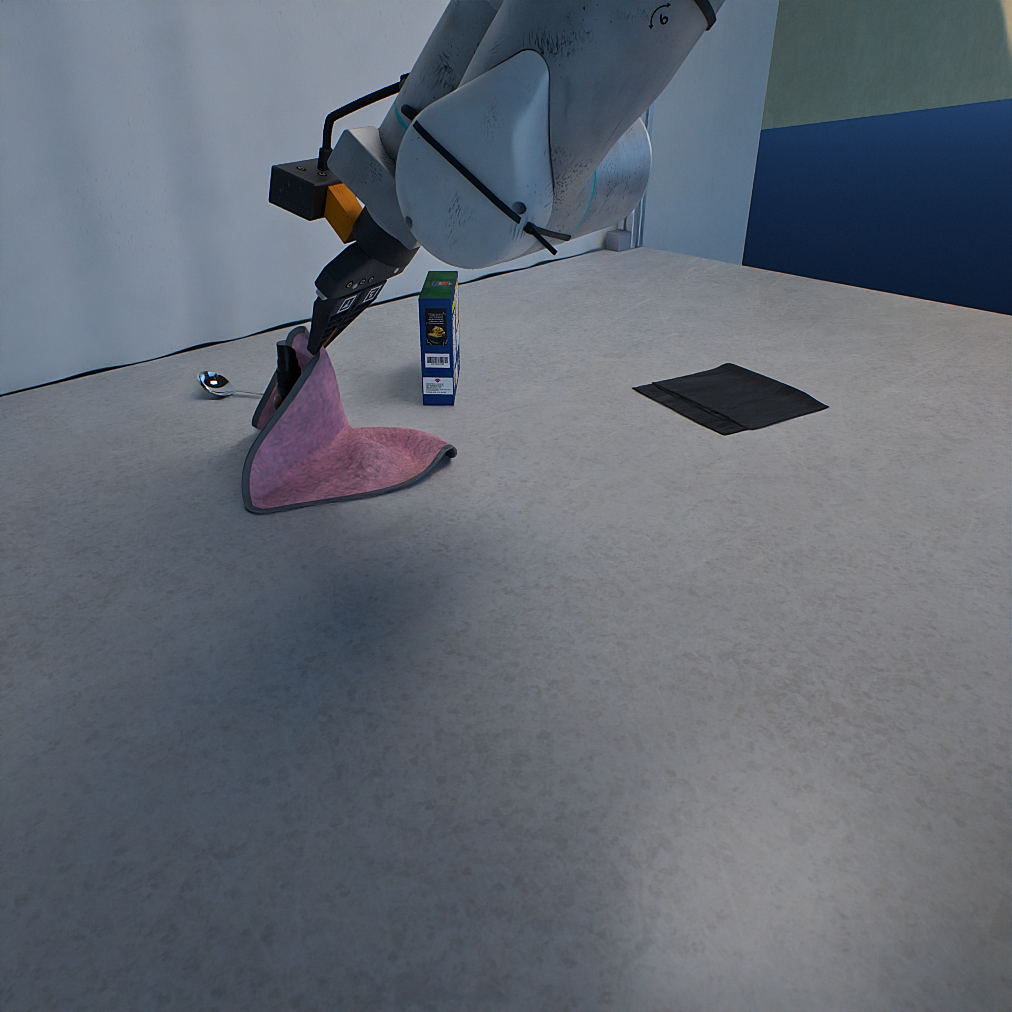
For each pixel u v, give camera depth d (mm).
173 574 694
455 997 391
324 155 733
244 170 1167
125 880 444
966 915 430
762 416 987
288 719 548
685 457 894
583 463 880
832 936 419
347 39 1213
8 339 1022
